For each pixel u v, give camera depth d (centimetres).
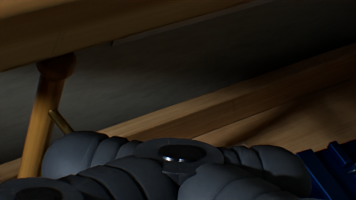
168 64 73.8
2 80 62.4
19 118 66.8
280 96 81.8
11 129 67.2
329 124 83.2
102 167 17.4
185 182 17.5
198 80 78.6
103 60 67.9
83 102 70.4
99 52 66.9
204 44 74.9
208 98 75.5
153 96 76.0
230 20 74.6
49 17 20.9
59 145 18.5
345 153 78.0
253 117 81.2
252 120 80.9
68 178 16.9
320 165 76.3
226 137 78.6
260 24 78.0
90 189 16.4
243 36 77.8
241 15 75.1
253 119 81.1
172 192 17.3
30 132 52.9
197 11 24.4
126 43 68.1
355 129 83.6
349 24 88.3
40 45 21.4
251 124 80.6
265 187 17.1
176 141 18.7
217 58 77.8
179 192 17.4
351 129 83.5
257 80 78.7
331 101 85.5
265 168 18.3
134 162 17.5
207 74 78.8
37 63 49.0
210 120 76.9
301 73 81.1
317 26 84.6
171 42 71.7
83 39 22.3
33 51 21.4
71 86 67.9
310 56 88.2
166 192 17.2
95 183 16.6
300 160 18.9
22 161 54.9
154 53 71.4
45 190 16.1
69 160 18.3
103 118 73.8
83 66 66.9
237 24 75.7
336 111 84.7
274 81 79.2
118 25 22.7
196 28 72.4
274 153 18.6
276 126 81.2
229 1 25.0
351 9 86.3
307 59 82.4
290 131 81.2
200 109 74.6
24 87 64.5
